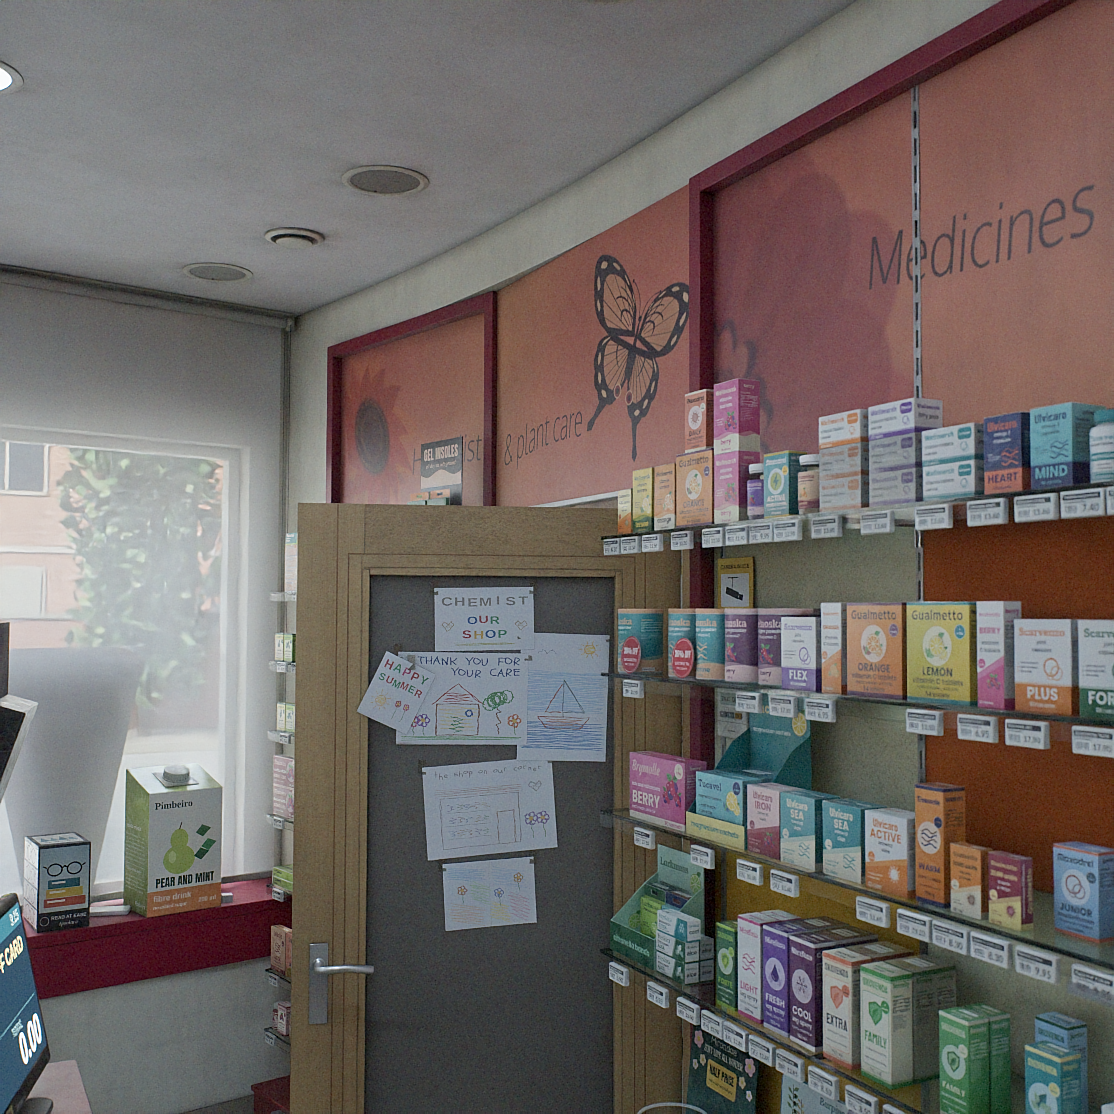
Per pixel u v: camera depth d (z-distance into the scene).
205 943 4.293
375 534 2.784
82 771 4.329
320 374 4.733
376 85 2.744
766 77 2.610
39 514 4.266
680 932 2.423
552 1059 2.819
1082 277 1.882
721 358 2.747
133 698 4.452
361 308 4.497
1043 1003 1.915
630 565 2.884
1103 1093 1.814
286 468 4.932
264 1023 4.443
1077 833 1.866
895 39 2.257
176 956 4.226
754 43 2.536
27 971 2.095
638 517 2.599
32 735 4.227
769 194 2.601
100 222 3.721
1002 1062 1.775
